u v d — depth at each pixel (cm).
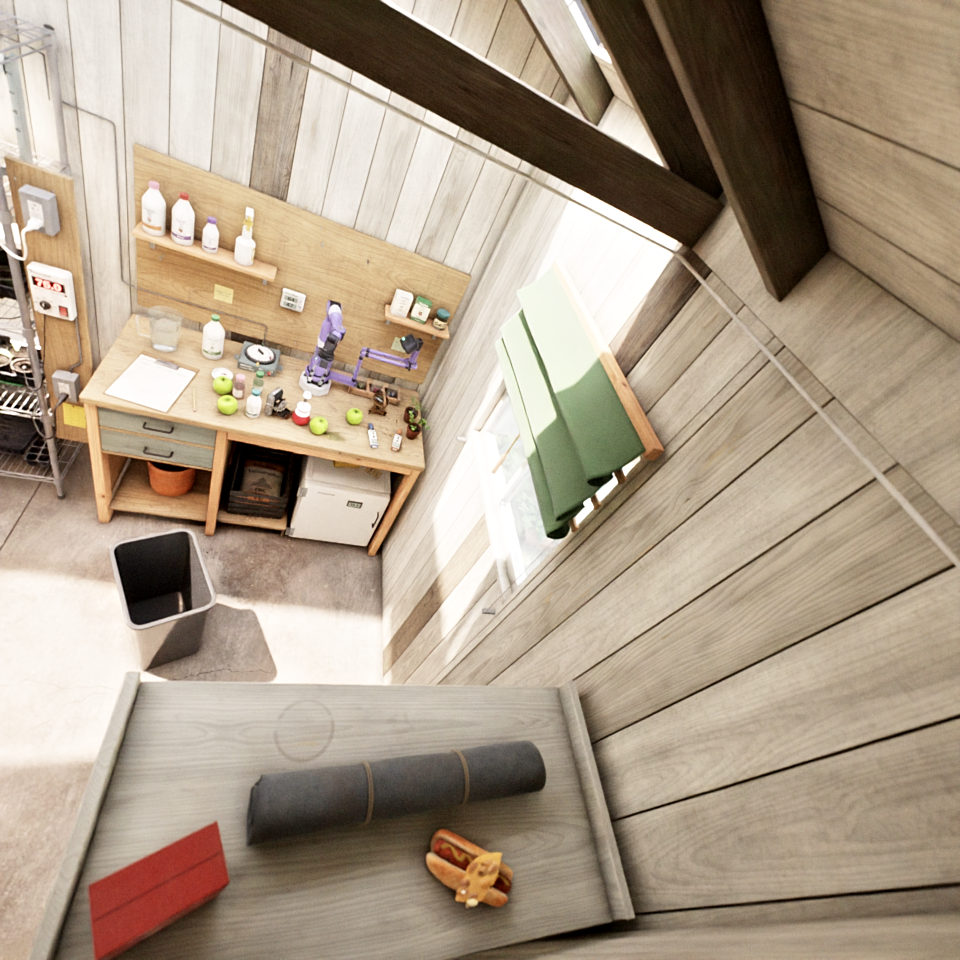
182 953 62.0
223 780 74.9
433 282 232.1
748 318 91.8
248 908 67.1
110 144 177.8
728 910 73.9
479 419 202.8
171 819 69.6
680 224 104.1
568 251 161.1
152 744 74.1
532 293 160.7
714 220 104.7
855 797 62.6
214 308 226.9
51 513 234.3
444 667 184.7
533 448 140.2
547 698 108.5
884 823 59.5
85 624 211.1
